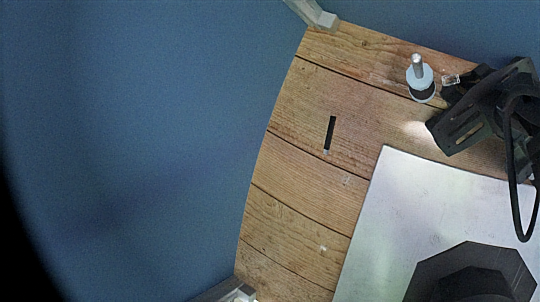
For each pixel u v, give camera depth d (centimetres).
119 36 10.1
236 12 24.9
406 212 32.0
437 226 31.4
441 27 32.1
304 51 41.1
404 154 35.0
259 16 29.4
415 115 38.4
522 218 31.9
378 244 30.0
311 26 42.5
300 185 33.5
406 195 32.9
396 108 38.6
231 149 27.5
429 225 31.4
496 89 27.7
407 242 30.3
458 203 32.8
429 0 26.4
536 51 29.5
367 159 35.7
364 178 34.7
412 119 38.1
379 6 32.1
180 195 17.2
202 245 19.3
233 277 24.2
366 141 36.7
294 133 36.3
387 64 40.9
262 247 28.5
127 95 11.2
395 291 27.1
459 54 39.9
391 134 37.2
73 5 5.1
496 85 27.9
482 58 38.2
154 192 13.3
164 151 15.6
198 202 20.2
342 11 38.7
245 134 30.6
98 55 8.0
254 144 33.1
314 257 29.2
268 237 29.4
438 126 25.3
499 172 35.7
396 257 29.3
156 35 14.3
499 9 23.5
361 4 33.4
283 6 34.1
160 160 14.9
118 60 10.2
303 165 34.7
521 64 29.2
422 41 39.8
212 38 21.9
